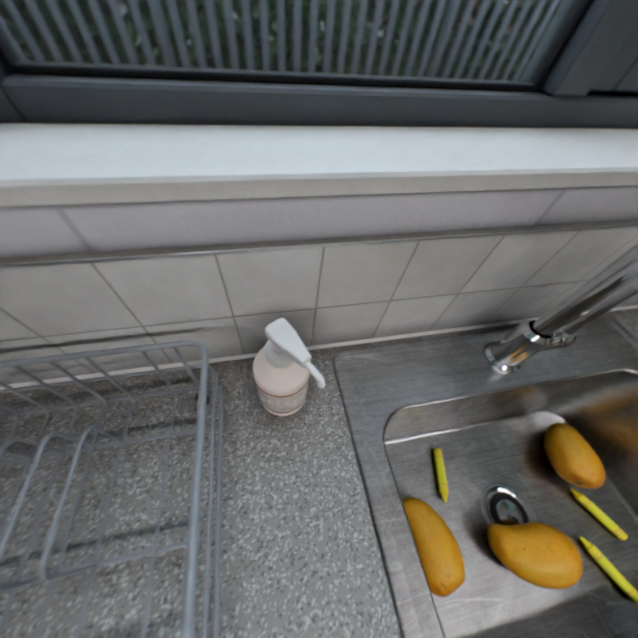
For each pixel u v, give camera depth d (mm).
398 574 253
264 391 277
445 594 334
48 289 231
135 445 309
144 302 264
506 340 378
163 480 271
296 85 253
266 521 274
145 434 317
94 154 200
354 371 382
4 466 289
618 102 306
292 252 246
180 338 324
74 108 227
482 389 378
